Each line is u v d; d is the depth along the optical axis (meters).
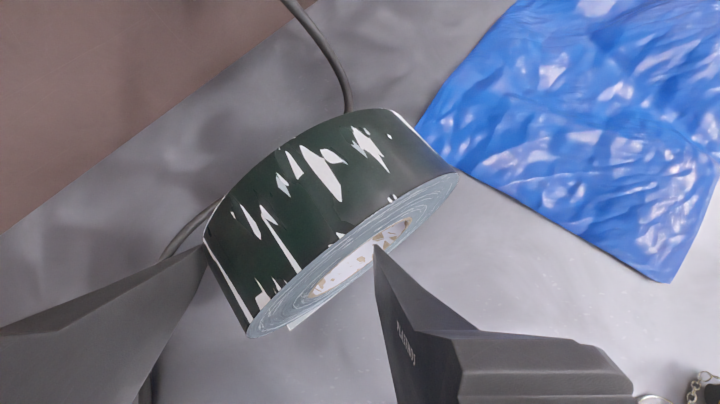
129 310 0.087
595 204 0.204
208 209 0.231
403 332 0.078
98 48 0.238
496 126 0.227
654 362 0.179
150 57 0.269
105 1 0.222
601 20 0.265
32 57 0.215
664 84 0.232
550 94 0.244
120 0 0.228
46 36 0.212
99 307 0.078
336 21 0.297
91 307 0.078
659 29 0.232
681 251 0.189
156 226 0.238
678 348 0.180
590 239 0.202
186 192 0.246
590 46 0.252
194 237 0.232
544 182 0.212
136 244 0.234
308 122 0.259
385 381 0.188
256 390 0.192
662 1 0.244
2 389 0.059
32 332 0.066
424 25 0.285
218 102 0.275
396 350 0.087
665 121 0.228
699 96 0.220
